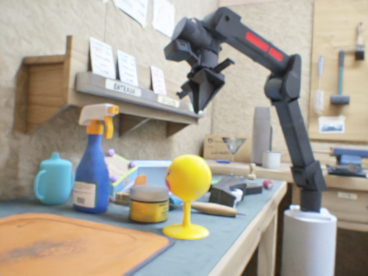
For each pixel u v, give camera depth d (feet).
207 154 6.143
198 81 2.172
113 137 3.631
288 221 2.951
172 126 4.895
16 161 2.452
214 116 7.021
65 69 2.295
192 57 2.255
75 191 2.175
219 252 1.530
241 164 5.383
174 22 5.005
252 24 6.780
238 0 6.898
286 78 2.671
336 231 6.044
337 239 6.033
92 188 2.101
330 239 2.820
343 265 5.978
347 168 3.887
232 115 6.873
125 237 1.599
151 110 3.441
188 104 4.061
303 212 2.937
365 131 5.864
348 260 5.950
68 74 2.283
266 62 2.690
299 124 2.812
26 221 1.773
